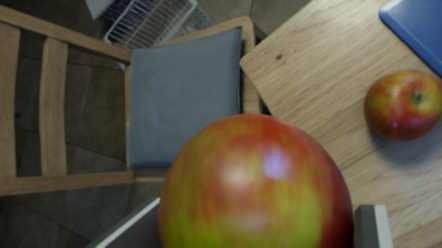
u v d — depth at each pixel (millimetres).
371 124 315
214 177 91
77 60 1780
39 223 1797
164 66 776
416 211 327
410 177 333
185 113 732
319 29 393
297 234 84
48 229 1756
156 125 764
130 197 1500
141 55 840
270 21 1251
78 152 1701
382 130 306
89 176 780
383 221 87
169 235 99
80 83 1749
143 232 115
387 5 354
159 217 107
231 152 94
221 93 710
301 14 405
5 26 666
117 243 103
